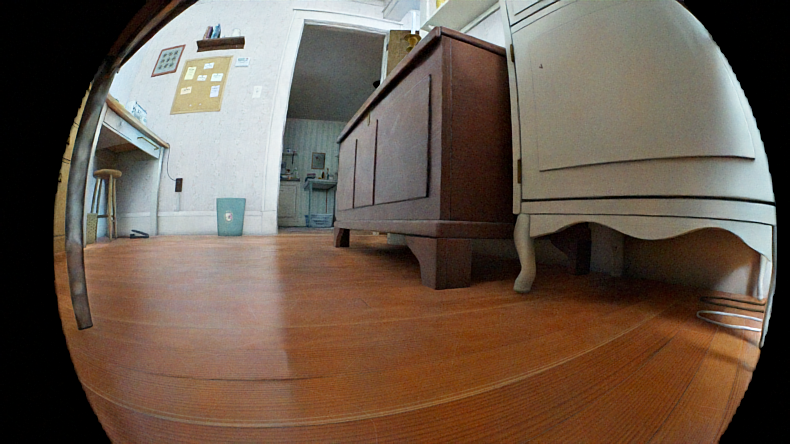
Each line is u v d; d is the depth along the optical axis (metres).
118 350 0.146
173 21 1.540
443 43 0.500
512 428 0.142
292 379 0.189
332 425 0.143
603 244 0.728
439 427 0.147
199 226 2.021
